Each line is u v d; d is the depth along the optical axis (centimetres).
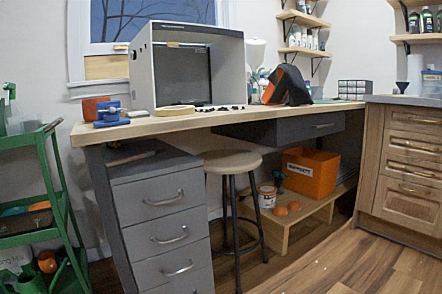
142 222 63.6
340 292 85.0
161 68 103.0
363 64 158.3
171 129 57.3
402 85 111.0
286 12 146.6
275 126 85.7
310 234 132.3
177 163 68.4
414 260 92.4
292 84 83.4
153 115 75.4
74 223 98.7
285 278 99.0
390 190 108.3
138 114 69.3
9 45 72.5
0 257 68.7
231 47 99.3
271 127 87.3
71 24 86.0
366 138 116.9
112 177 57.7
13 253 72.5
